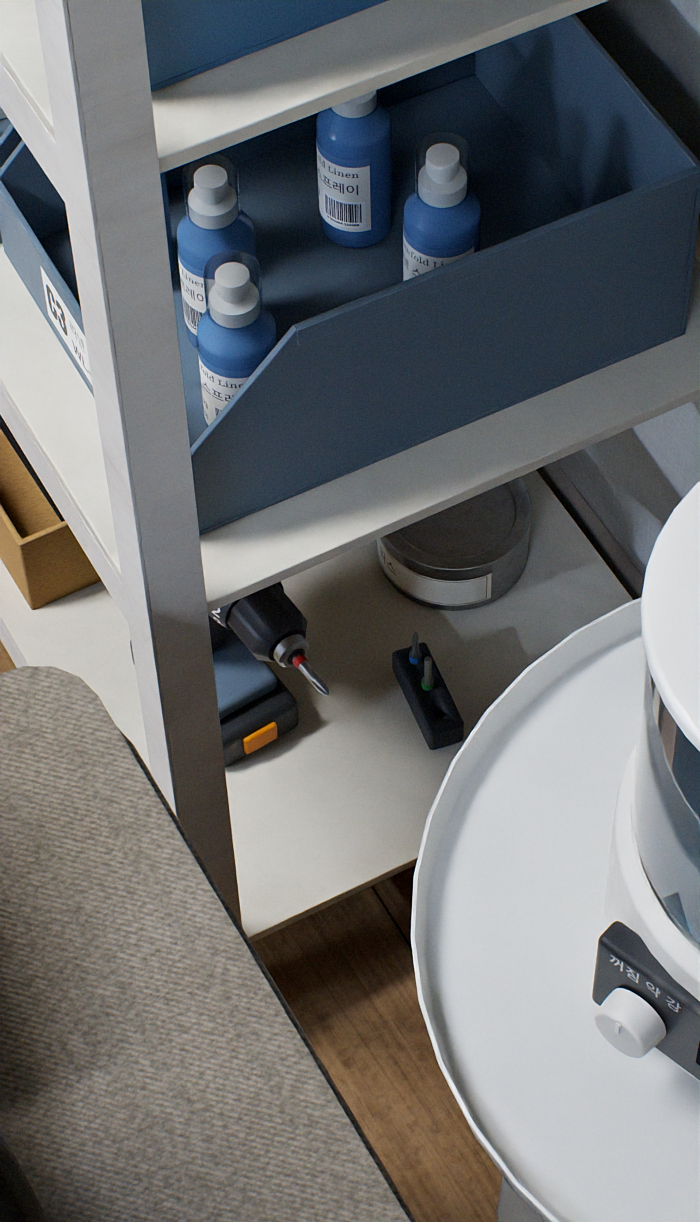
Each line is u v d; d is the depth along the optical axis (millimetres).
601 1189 1133
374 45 1174
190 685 1442
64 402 1477
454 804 1240
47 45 1088
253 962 1146
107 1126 1105
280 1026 1129
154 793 1195
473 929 1204
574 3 1190
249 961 1146
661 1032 1118
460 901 1212
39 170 1500
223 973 1143
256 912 1703
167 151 1139
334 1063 1752
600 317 1445
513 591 1840
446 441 1456
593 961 1194
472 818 1237
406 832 1734
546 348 1443
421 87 1597
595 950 1197
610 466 1843
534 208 1547
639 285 1440
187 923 1157
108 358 1219
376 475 1444
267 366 1343
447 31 1178
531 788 1245
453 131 1583
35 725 1219
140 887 1169
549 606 1833
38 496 1890
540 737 1261
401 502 1433
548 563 1853
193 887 1167
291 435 1395
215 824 1563
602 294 1430
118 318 1195
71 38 1058
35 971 1145
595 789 1244
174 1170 1091
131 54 1080
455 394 1435
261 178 1564
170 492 1307
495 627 1824
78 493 1441
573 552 1858
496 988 1187
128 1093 1111
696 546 1013
